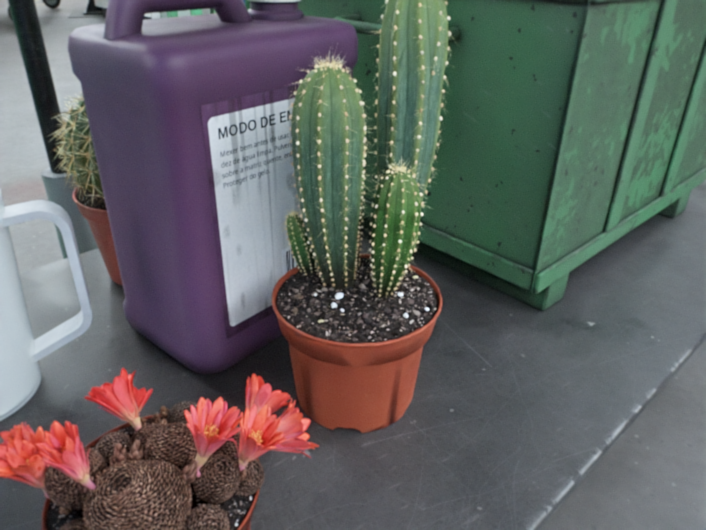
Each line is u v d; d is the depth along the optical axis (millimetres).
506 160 493
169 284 430
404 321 380
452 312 546
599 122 480
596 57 434
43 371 463
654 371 475
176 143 364
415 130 375
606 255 652
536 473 381
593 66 436
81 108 497
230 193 404
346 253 389
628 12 443
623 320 539
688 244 679
